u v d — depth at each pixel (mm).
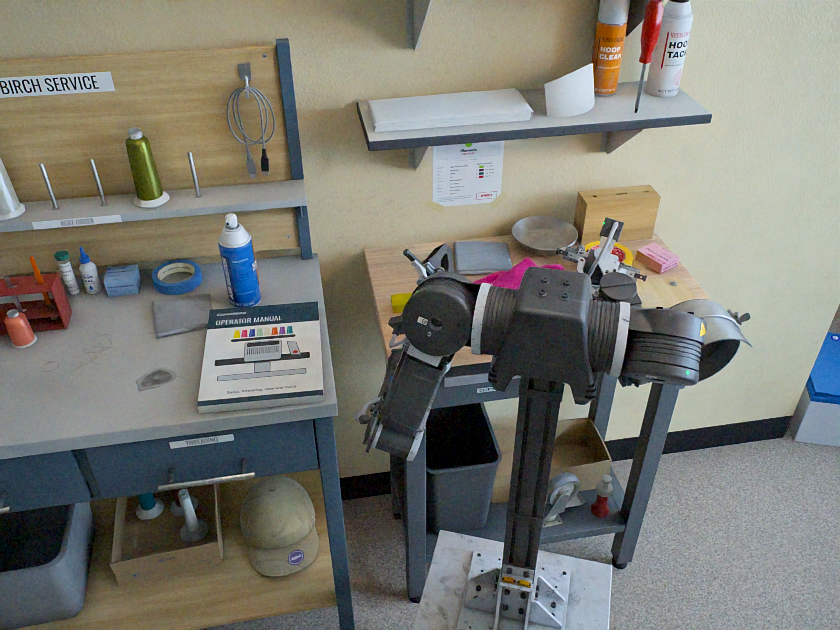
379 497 2288
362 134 1586
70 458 1310
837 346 2510
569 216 1805
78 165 1479
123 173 1504
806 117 1756
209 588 1756
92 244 1585
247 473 1355
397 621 1968
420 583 1953
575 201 1782
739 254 1973
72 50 1389
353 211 1693
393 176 1658
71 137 1444
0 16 1335
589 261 1348
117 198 1506
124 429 1279
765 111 1727
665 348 980
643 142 1719
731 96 1688
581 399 1047
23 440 1260
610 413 2261
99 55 1372
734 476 2349
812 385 2372
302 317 1493
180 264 1643
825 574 2076
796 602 2010
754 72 1663
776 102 1718
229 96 1449
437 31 1485
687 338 982
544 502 1231
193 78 1417
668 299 1534
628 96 1553
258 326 1470
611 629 1949
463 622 1446
